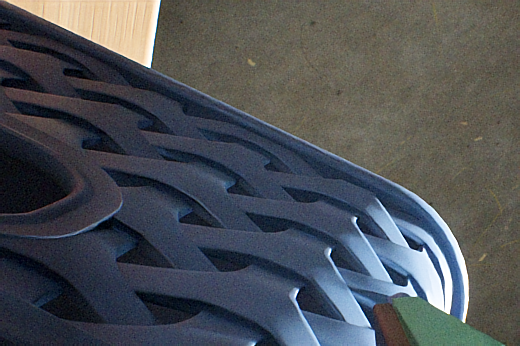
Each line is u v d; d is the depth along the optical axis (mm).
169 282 124
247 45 1450
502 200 1820
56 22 344
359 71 1546
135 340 106
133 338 106
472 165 1744
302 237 160
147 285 121
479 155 1736
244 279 133
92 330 105
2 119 148
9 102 158
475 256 1881
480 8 1556
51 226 122
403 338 113
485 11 1562
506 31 1600
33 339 96
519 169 1789
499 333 2039
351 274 155
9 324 97
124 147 163
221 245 142
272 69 1489
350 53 1521
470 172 1752
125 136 166
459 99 1648
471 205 1800
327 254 154
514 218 1858
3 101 157
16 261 113
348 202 184
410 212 200
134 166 155
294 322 127
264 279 137
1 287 104
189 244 137
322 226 166
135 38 358
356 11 1481
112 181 144
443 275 196
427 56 1575
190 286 124
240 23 1424
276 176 185
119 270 120
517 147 1756
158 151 172
